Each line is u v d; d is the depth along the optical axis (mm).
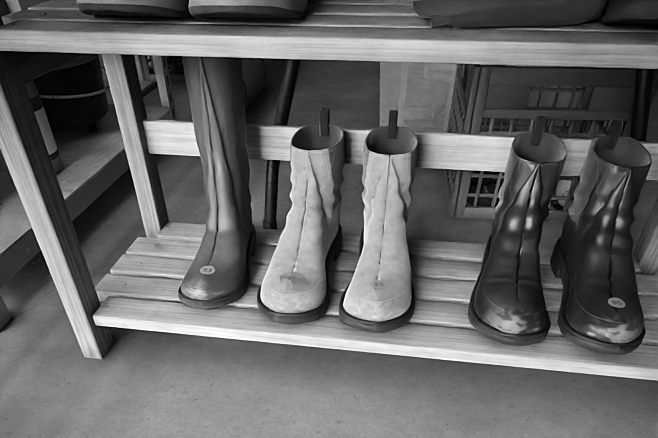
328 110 807
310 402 776
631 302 717
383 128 811
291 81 930
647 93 853
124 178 1360
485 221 1167
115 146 1234
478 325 745
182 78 1965
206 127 746
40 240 713
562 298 799
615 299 713
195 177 1359
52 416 764
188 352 862
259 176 1357
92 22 576
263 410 766
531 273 749
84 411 770
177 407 773
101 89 1257
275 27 544
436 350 739
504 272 752
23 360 853
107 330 856
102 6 526
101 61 1593
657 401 767
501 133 1052
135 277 880
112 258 1077
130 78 835
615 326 687
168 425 748
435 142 827
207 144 762
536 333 713
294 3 544
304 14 566
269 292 760
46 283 1014
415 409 763
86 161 1171
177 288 855
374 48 507
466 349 735
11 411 772
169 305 821
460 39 494
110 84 833
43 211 681
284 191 1292
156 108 1430
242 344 874
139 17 594
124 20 584
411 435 728
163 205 997
